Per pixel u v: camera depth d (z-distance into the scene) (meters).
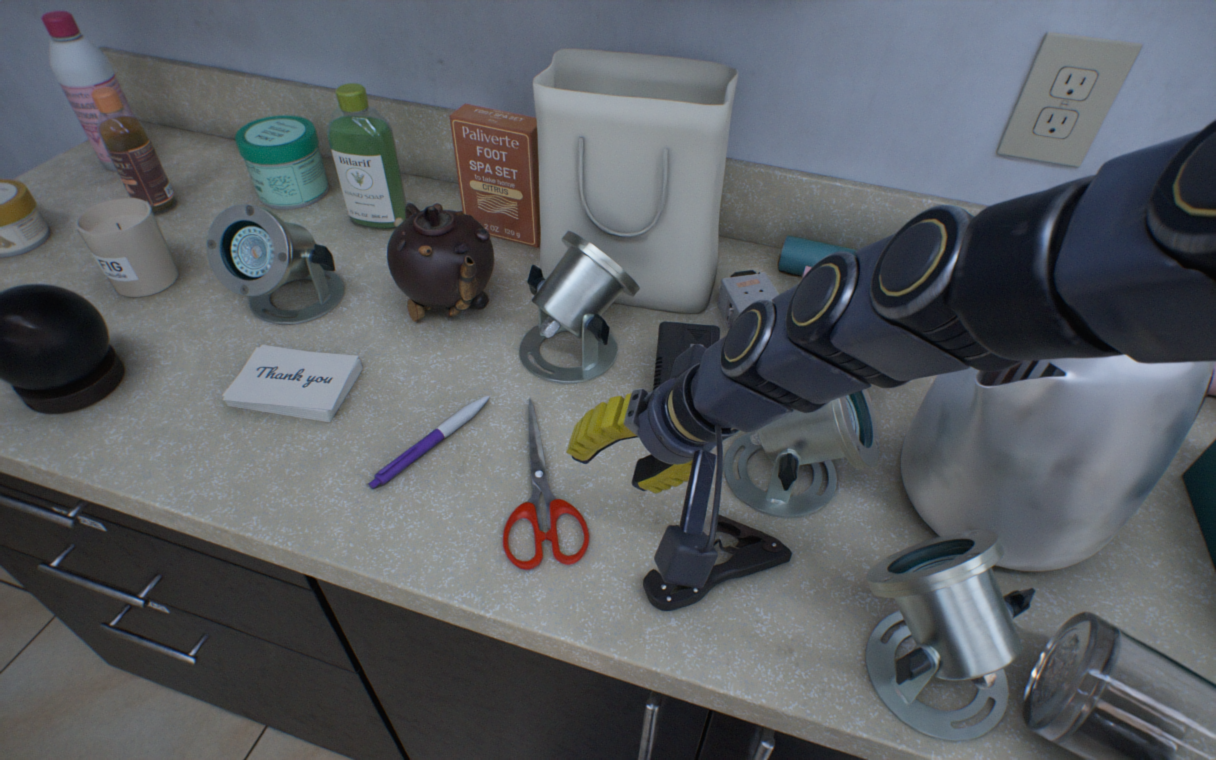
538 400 0.731
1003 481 0.537
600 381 0.751
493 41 0.872
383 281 0.857
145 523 0.784
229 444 0.682
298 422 0.703
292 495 0.644
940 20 0.714
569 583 0.591
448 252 0.743
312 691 1.028
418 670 0.827
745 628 0.568
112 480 0.650
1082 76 0.704
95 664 1.444
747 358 0.360
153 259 0.808
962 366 0.288
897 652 0.557
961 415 0.543
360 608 0.754
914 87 0.762
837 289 0.311
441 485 0.656
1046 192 0.230
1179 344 0.204
